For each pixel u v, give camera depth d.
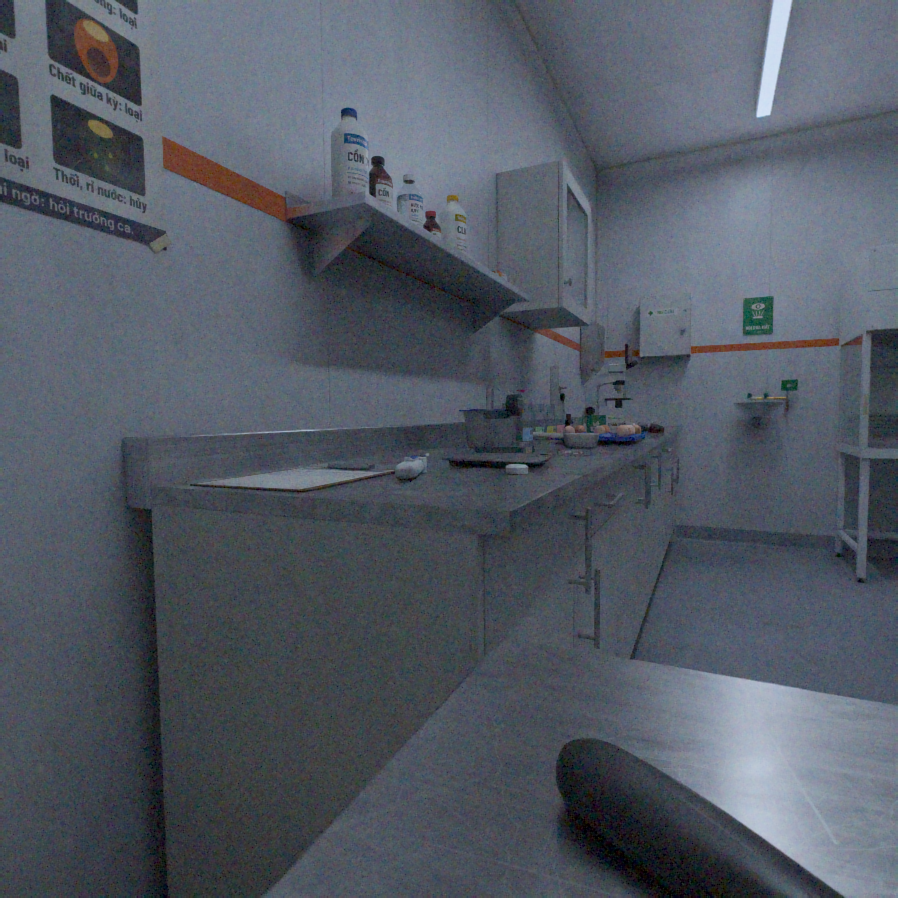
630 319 4.512
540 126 3.115
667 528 3.556
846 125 3.824
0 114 0.771
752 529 4.220
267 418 1.246
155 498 0.912
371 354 1.620
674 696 0.222
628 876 0.136
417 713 0.716
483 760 0.182
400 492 0.809
